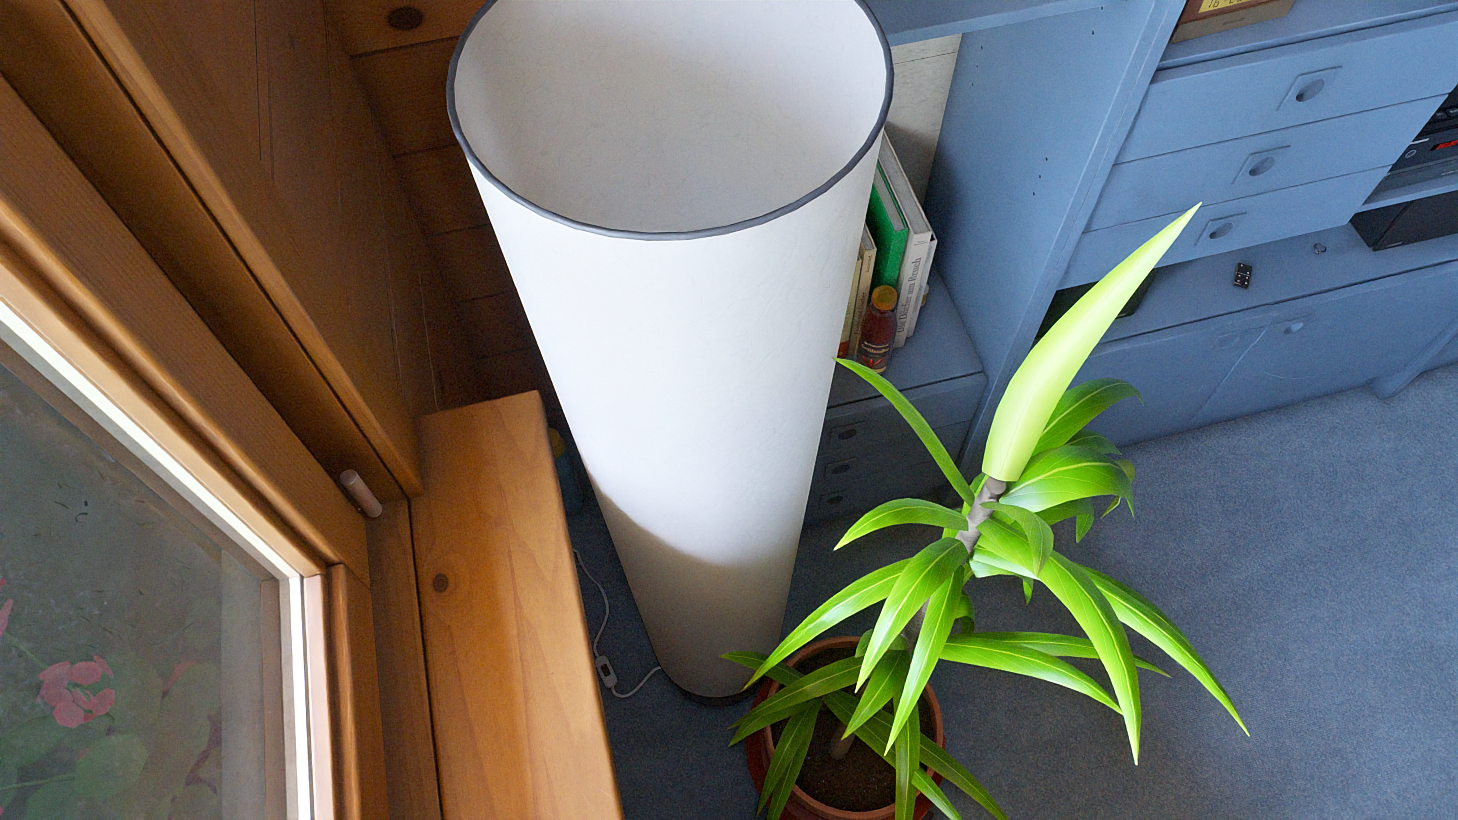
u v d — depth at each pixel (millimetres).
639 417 808
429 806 841
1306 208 1401
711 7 799
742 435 842
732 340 705
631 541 1115
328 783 728
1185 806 1716
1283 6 1119
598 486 1036
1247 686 1819
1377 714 1790
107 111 544
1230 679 1825
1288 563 1938
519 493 988
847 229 689
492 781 850
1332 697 1806
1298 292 1681
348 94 1180
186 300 679
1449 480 2023
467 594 936
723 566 1117
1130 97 1079
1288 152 1272
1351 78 1175
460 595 935
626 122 889
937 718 1571
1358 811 1708
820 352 812
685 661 1512
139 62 525
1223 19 1105
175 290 615
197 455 631
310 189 893
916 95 1486
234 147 647
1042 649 1158
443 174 1444
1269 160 1291
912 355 1628
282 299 703
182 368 598
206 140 597
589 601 1919
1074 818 1709
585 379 789
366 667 823
